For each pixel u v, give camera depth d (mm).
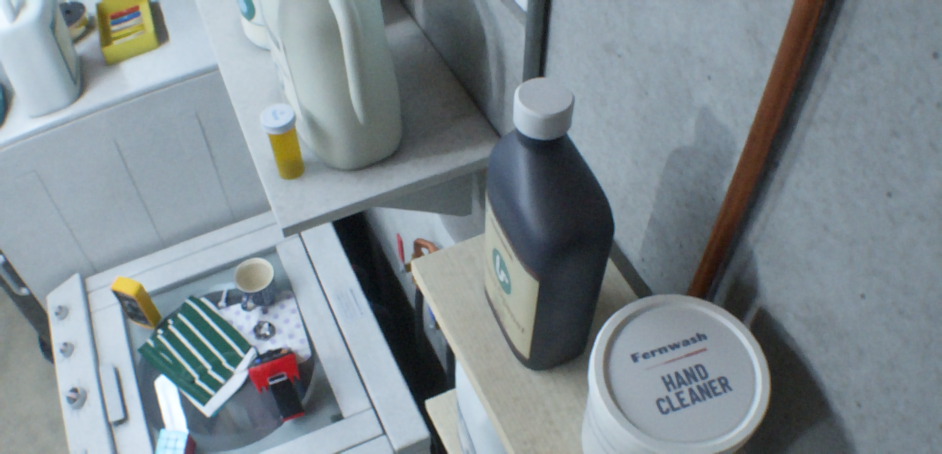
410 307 1885
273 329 1547
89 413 1395
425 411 2306
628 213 654
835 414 464
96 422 1378
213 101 1475
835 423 467
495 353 605
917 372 378
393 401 1428
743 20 425
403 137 879
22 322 2619
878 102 348
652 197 605
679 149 543
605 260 496
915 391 384
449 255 666
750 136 432
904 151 342
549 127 455
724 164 497
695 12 466
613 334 481
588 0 586
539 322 532
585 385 586
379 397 1433
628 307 491
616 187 658
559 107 451
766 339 517
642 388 457
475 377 591
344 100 779
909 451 400
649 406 449
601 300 635
